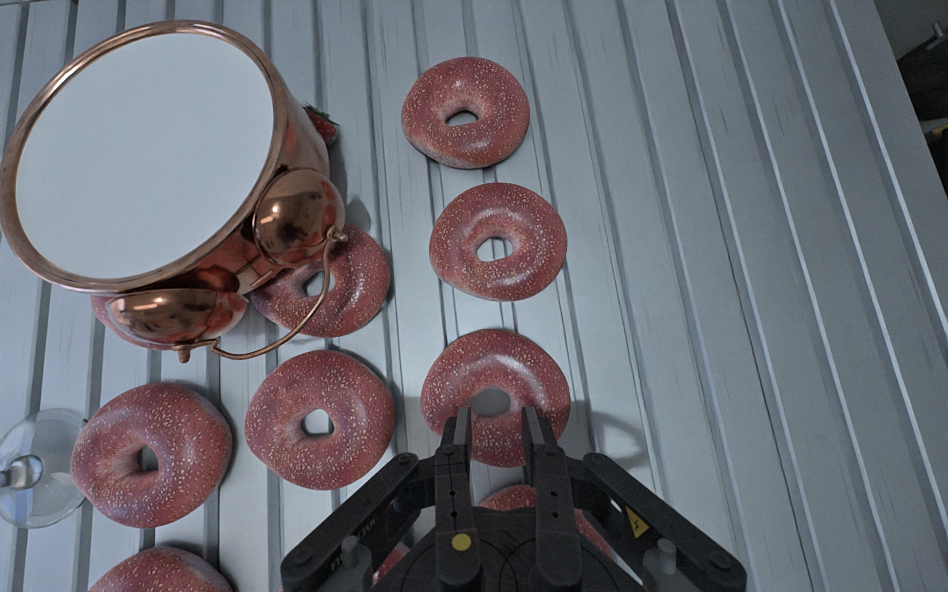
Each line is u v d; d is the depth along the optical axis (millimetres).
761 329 237
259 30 285
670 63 273
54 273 170
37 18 291
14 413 236
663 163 259
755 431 226
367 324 242
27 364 242
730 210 252
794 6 280
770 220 250
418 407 232
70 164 188
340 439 206
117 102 195
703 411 229
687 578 97
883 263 243
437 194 271
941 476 219
